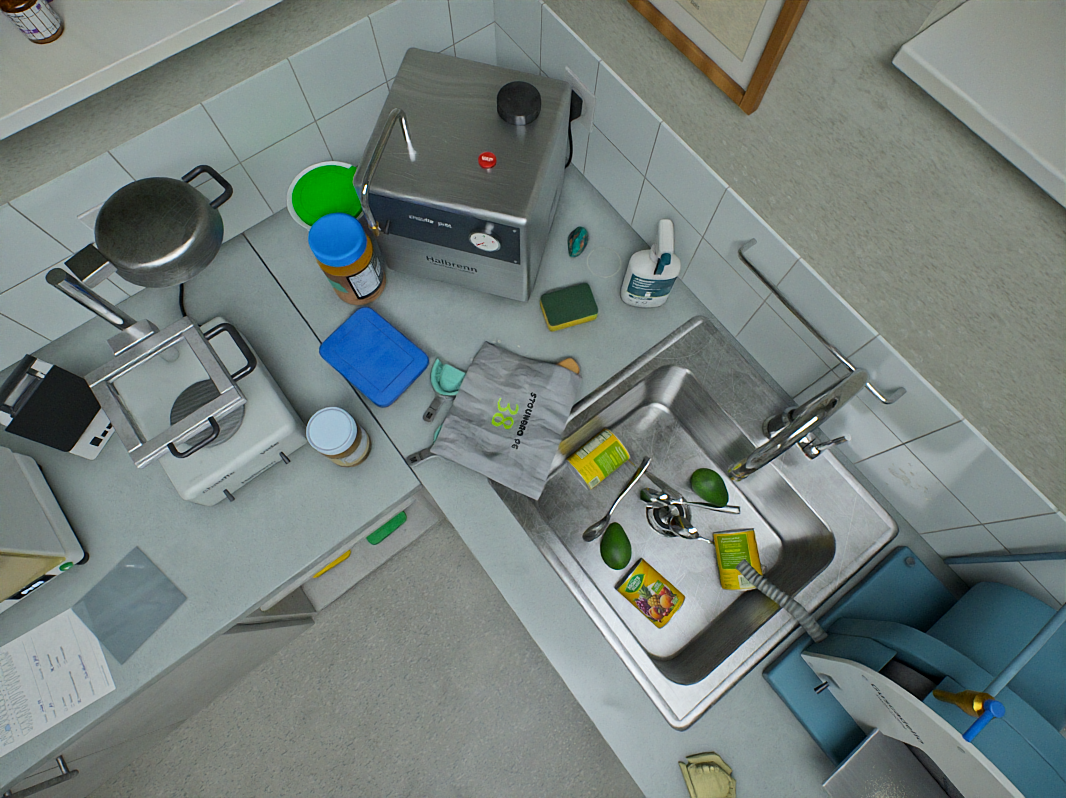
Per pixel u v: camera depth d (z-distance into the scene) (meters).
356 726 1.739
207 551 1.007
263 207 1.181
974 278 0.683
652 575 1.107
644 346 1.138
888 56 0.616
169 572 0.995
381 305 1.153
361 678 1.778
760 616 1.020
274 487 1.042
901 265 0.752
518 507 1.037
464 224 0.944
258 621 1.348
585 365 1.124
